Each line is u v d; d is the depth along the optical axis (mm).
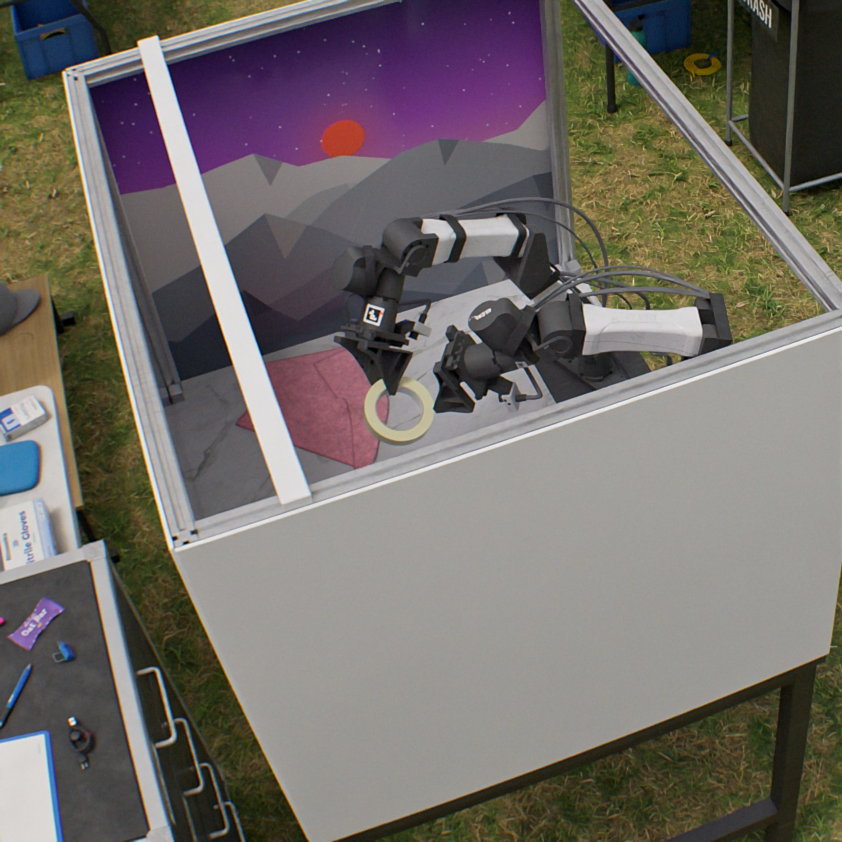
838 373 1847
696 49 5109
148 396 1717
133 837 1891
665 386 1724
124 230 2485
